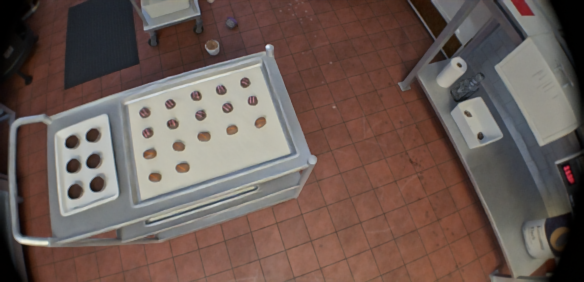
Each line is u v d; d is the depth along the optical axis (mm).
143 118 732
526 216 1292
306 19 1955
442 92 1539
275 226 1453
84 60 1797
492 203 1316
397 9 2021
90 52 1821
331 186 1535
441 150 1625
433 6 1804
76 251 1367
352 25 1947
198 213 969
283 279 1362
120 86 1732
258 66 799
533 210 1303
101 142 707
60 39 1875
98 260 1358
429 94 1532
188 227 1261
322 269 1383
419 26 1968
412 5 2014
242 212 1292
